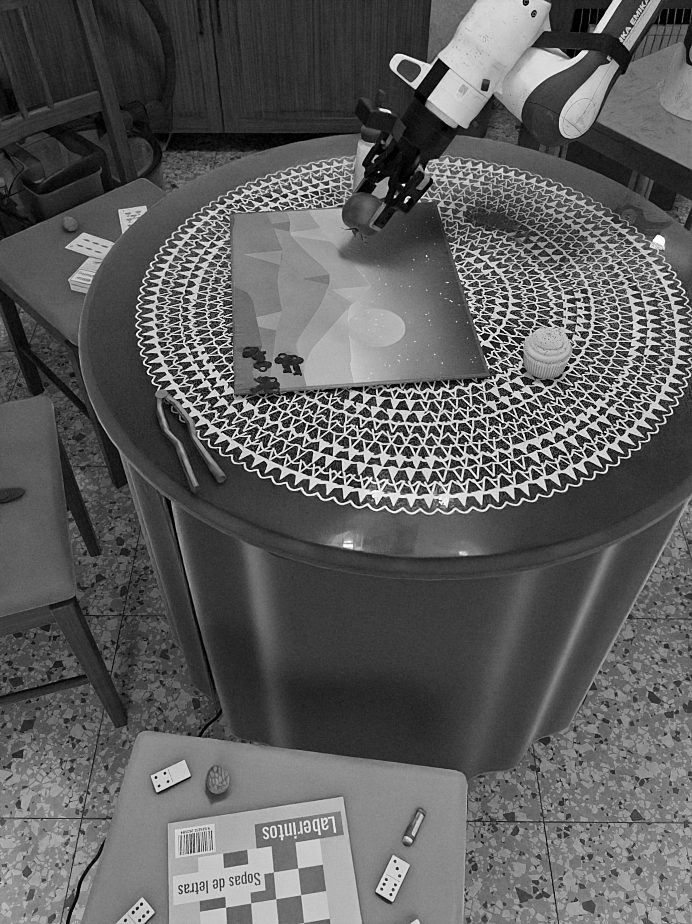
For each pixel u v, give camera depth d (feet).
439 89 3.530
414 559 2.981
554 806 4.789
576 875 4.550
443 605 3.276
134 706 5.185
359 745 4.400
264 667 4.138
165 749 3.446
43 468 4.437
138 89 8.647
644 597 5.690
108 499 6.250
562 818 4.746
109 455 6.031
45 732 5.077
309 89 8.634
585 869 4.570
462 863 3.176
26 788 4.858
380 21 8.121
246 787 3.345
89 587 5.749
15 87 5.495
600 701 5.203
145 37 8.252
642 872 4.559
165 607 5.092
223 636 4.037
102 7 8.043
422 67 3.548
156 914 3.047
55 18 8.122
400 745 4.357
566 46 3.458
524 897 4.479
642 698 5.216
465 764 4.545
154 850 3.191
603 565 3.443
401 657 3.656
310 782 3.358
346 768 3.394
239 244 4.166
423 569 2.958
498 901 4.466
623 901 4.466
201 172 9.241
